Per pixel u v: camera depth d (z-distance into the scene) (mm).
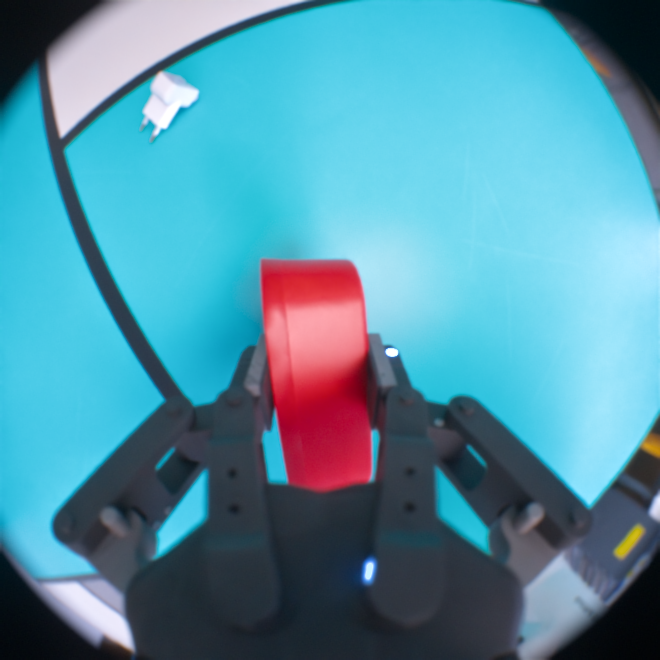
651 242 269
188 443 78
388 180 210
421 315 229
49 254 179
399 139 205
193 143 186
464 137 211
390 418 78
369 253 216
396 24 184
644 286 275
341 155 203
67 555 221
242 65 178
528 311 243
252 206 201
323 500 57
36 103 140
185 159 187
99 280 191
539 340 250
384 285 221
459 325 235
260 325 214
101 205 182
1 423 186
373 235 215
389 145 205
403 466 58
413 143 207
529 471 58
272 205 202
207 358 213
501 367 247
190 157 188
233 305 210
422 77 198
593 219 242
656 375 317
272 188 200
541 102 214
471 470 81
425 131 207
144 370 207
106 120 167
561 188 231
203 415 83
